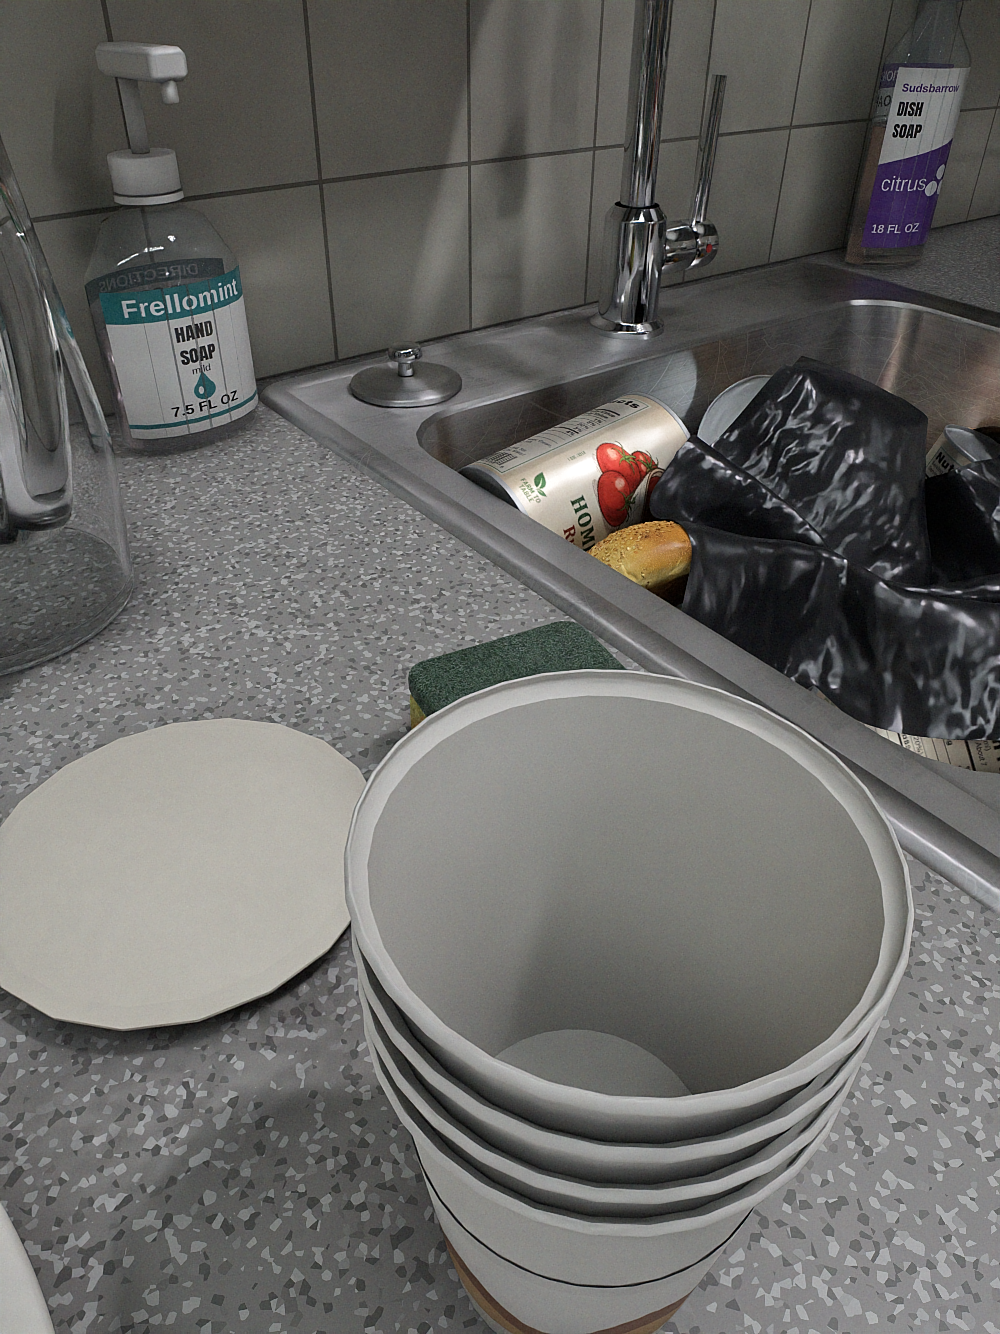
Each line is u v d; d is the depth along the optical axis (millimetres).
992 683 438
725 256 785
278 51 498
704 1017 175
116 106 465
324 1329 182
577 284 704
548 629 318
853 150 817
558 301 701
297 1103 218
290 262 561
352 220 572
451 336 658
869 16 749
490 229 634
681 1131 104
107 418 539
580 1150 102
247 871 248
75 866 249
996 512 538
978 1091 221
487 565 412
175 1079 223
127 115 425
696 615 438
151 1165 206
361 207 571
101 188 480
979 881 268
